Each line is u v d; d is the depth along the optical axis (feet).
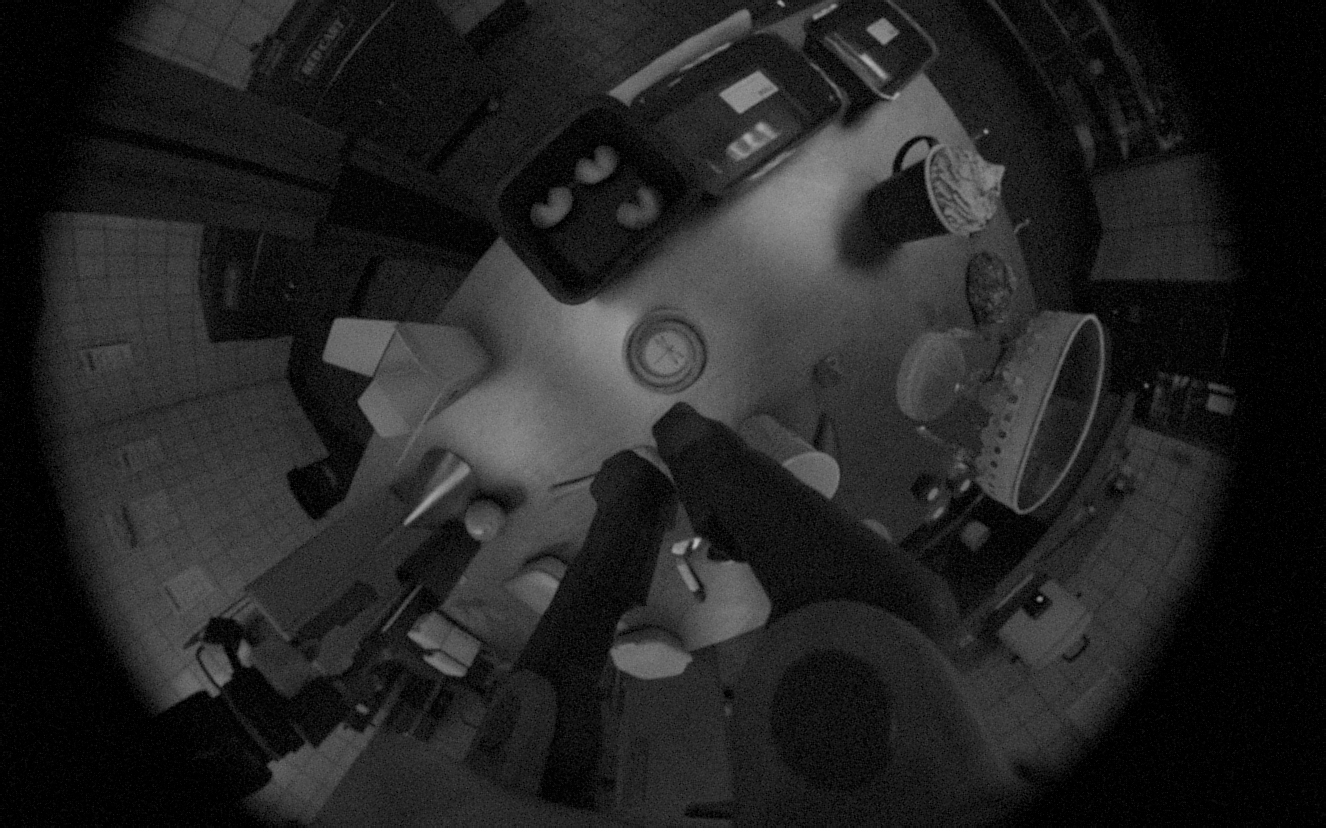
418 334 0.671
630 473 0.221
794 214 0.783
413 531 1.132
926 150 0.652
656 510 0.204
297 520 2.889
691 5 2.670
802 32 0.619
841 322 0.829
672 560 1.073
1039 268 2.584
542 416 0.987
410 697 1.828
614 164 0.739
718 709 2.771
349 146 0.734
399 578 0.788
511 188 0.678
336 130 0.695
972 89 2.129
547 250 0.798
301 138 0.511
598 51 3.001
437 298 3.940
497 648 1.546
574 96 3.193
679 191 0.678
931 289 0.760
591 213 0.838
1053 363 0.234
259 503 2.306
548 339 0.932
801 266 0.812
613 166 0.741
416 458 1.118
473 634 1.534
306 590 0.460
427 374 0.899
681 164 0.603
